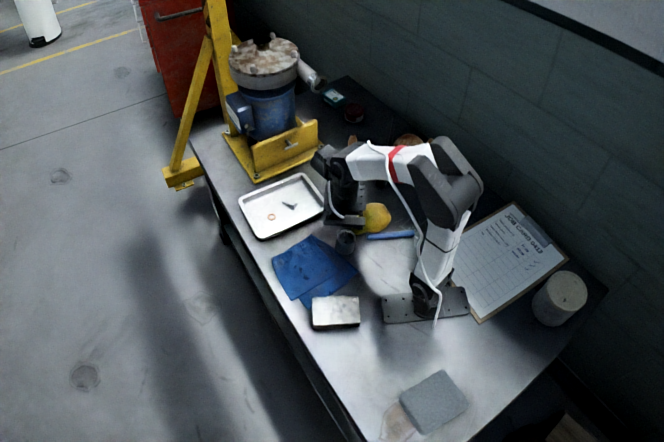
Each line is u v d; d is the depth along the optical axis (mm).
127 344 1221
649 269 548
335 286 803
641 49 540
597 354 674
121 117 2469
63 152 2224
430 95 1204
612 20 588
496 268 743
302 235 942
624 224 617
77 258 1576
